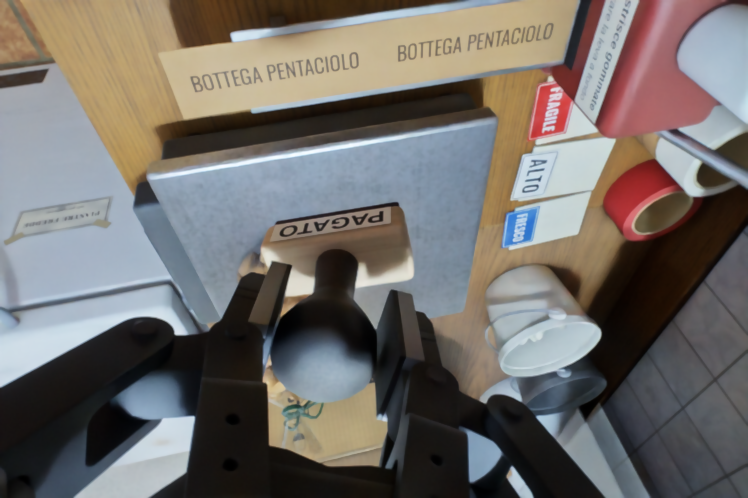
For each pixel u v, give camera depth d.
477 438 0.110
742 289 0.594
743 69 0.254
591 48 0.338
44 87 1.119
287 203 0.428
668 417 0.780
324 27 0.319
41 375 0.085
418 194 0.452
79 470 0.089
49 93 1.100
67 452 0.084
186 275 0.507
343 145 0.394
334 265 0.165
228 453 0.075
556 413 0.884
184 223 0.422
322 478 0.083
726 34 0.265
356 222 0.173
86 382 0.086
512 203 0.601
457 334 0.828
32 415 0.077
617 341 0.867
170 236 0.461
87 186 0.878
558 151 0.544
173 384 0.103
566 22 0.349
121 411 0.103
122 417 0.104
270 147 0.394
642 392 0.837
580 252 0.713
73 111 1.045
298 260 0.176
